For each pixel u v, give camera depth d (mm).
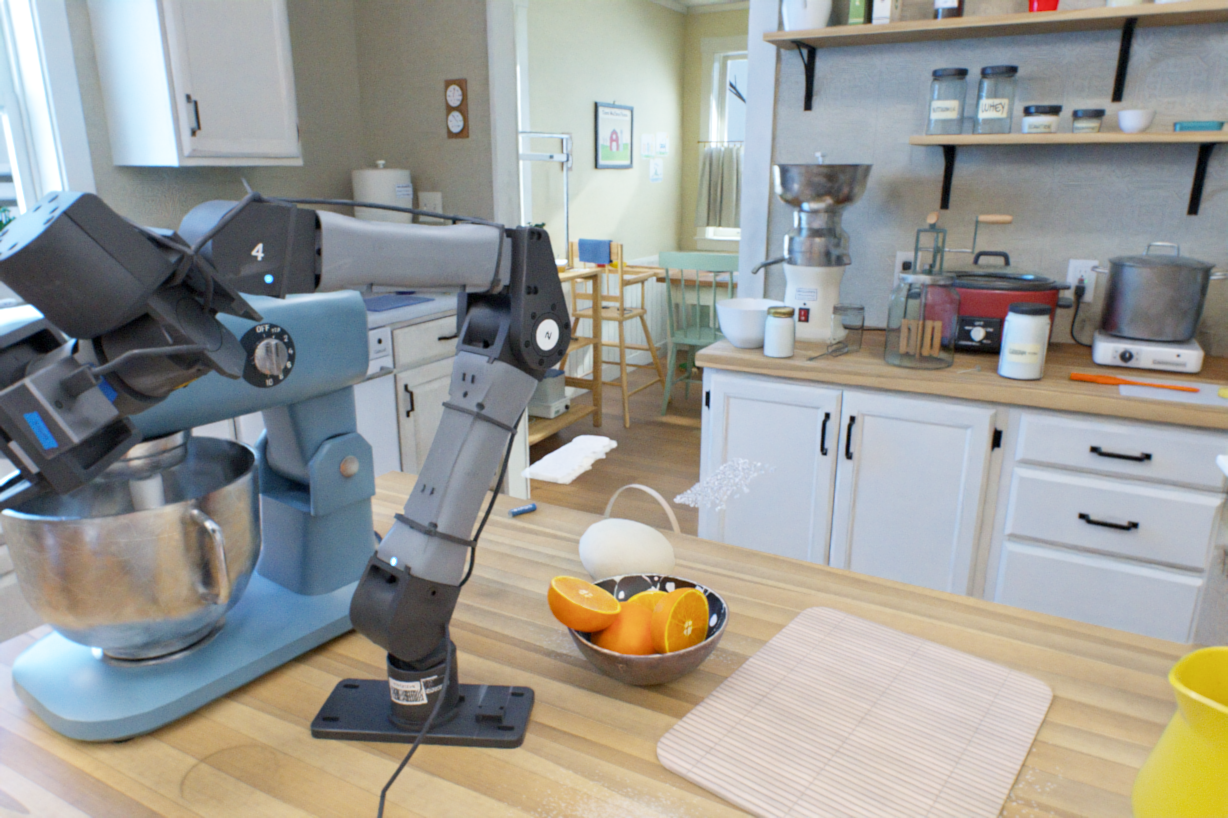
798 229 2327
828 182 2205
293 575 900
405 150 3275
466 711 741
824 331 2359
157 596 709
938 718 741
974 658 832
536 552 1069
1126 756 701
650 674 742
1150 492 1814
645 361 5980
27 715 752
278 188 3034
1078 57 2169
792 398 2145
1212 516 1766
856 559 2178
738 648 857
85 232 455
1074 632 888
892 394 2041
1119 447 1817
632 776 678
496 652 850
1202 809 521
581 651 773
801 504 2213
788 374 2109
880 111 2426
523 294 687
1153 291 1991
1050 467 1912
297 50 3026
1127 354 2001
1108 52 2137
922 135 2389
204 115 2398
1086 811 642
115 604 697
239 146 2504
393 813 639
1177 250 2032
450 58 3073
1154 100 2116
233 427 2285
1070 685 797
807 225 2310
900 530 2103
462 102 3081
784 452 2200
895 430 2046
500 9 2972
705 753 697
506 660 836
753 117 2590
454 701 734
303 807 644
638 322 5821
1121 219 2213
